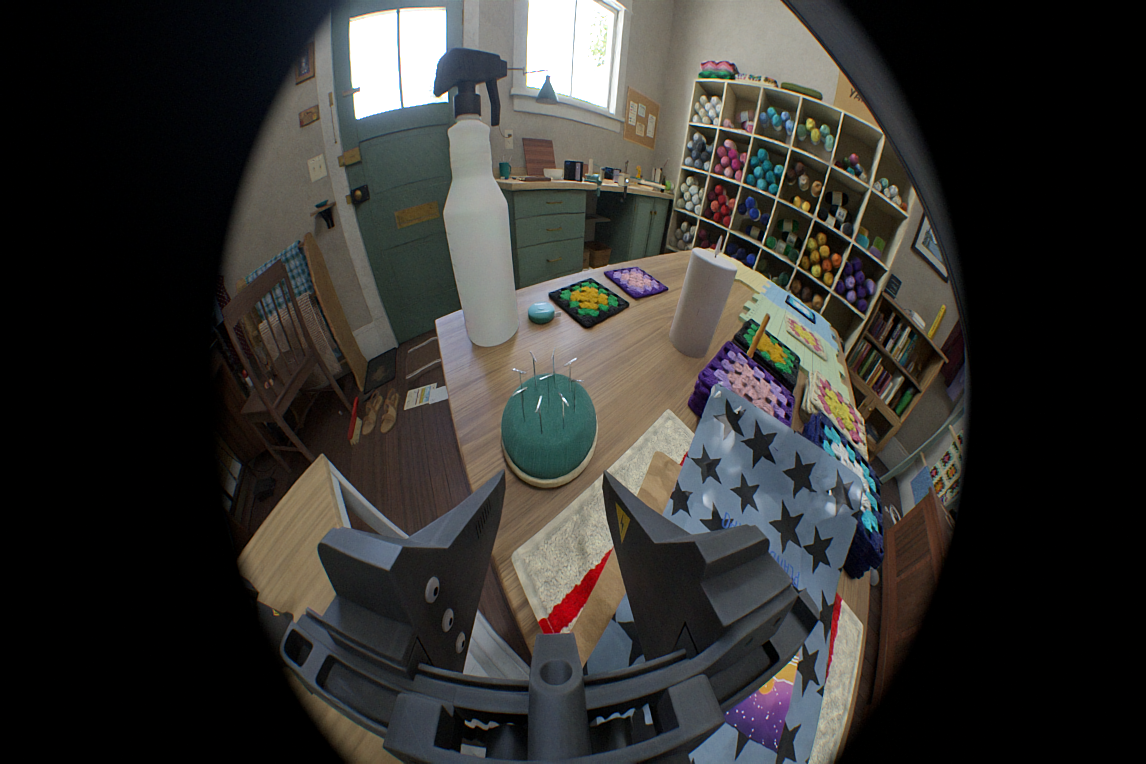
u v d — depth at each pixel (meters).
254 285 0.283
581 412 0.201
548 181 1.185
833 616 0.101
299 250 0.600
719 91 1.362
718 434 0.218
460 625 0.055
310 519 0.158
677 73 1.662
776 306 0.559
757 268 1.682
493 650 0.448
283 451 0.660
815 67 0.718
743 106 1.336
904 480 0.817
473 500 0.079
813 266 1.208
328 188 0.671
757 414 0.203
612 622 0.121
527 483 0.187
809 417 0.254
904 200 0.513
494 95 0.184
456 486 0.875
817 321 0.571
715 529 0.165
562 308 0.395
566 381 0.225
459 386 0.250
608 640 0.114
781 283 1.446
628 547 0.083
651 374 0.300
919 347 0.668
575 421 0.193
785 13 0.650
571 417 0.195
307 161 0.499
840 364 0.396
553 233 1.388
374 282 1.124
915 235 0.536
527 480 0.179
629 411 0.253
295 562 0.116
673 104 1.858
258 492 0.409
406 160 0.950
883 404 0.929
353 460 0.817
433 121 0.941
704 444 0.219
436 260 1.391
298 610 0.088
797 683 0.077
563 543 0.155
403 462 0.888
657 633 0.059
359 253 0.973
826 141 0.808
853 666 0.065
